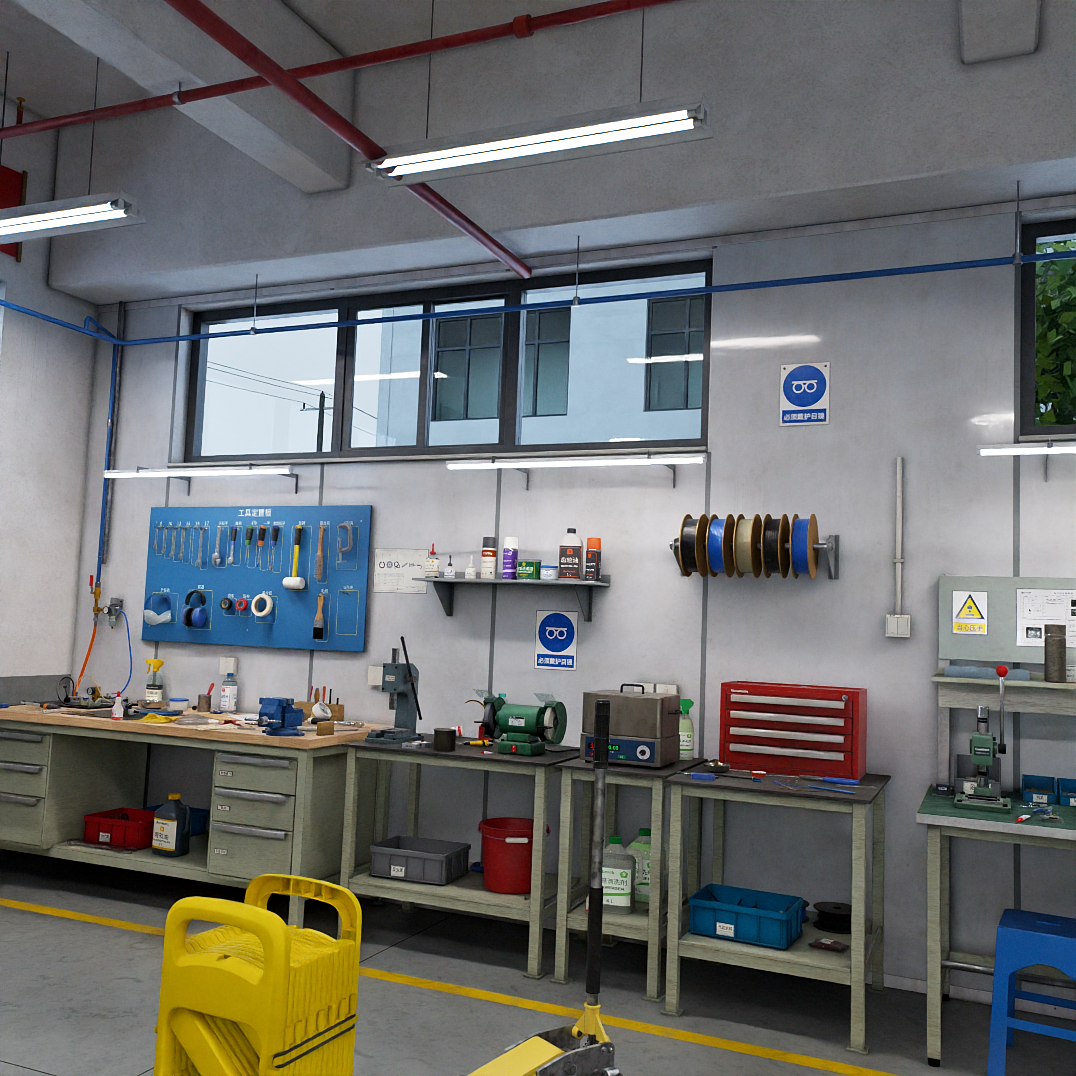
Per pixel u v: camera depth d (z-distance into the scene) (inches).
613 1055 118.44
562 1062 114.30
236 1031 78.02
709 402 179.30
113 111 164.24
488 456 194.06
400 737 177.25
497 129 141.89
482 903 161.45
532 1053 115.86
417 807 191.30
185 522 221.26
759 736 158.99
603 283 194.18
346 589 203.72
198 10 114.06
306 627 206.64
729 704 161.24
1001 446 146.77
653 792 152.08
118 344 223.00
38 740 194.94
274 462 213.55
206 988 75.87
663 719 156.99
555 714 167.50
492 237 180.25
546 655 187.03
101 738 205.73
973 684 150.82
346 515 205.29
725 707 161.46
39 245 224.20
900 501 164.51
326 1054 78.11
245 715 203.80
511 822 175.50
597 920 121.14
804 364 173.22
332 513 206.65
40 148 224.55
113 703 217.06
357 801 173.36
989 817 131.61
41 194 224.72
